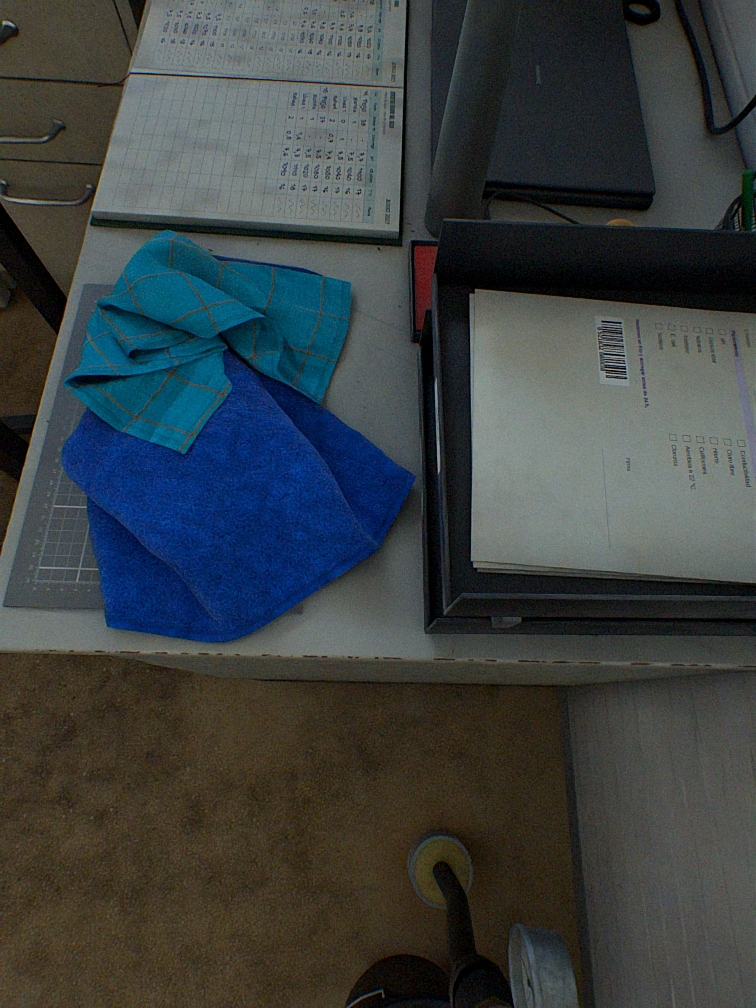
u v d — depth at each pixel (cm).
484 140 46.6
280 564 42.6
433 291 41.1
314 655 41.6
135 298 46.3
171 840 101.2
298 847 101.8
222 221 54.3
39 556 42.9
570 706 107.1
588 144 58.5
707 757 65.8
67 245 117.0
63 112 90.5
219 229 54.9
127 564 41.4
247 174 56.2
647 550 35.2
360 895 99.7
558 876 102.3
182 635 40.9
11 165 99.7
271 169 56.6
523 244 38.9
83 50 81.8
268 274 52.5
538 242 38.8
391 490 45.1
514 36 40.2
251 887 99.3
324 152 57.8
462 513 36.2
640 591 35.0
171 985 93.9
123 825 101.6
